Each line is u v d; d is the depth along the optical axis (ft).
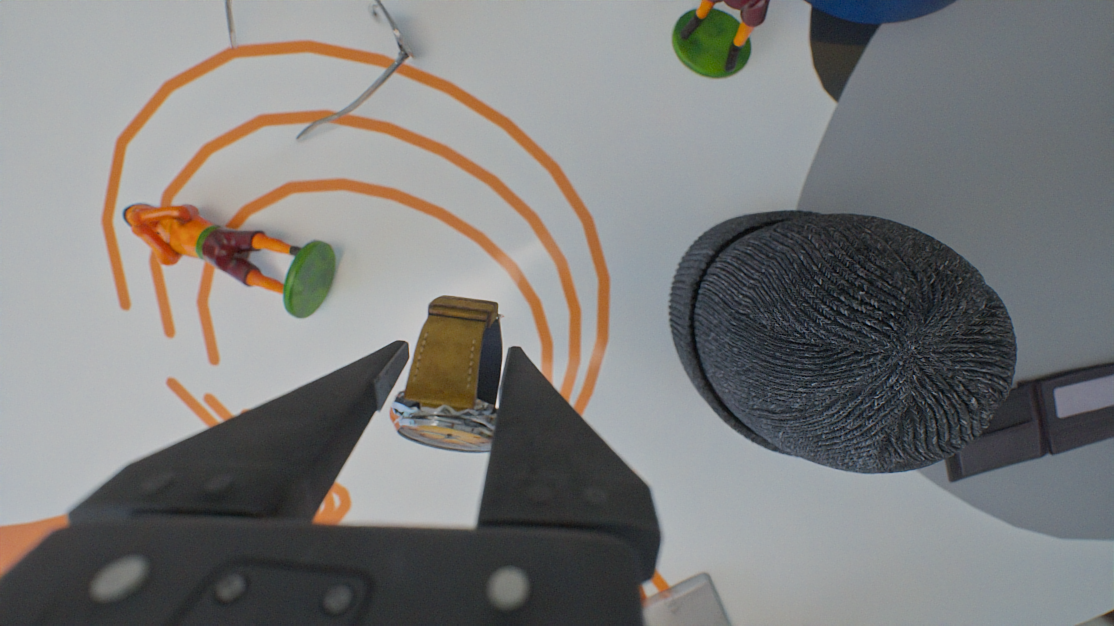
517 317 1.330
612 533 0.289
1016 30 1.241
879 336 0.728
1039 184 1.265
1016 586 1.338
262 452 0.324
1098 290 1.278
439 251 1.324
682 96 1.277
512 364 0.491
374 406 0.444
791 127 1.274
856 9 1.204
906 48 1.252
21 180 1.346
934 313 0.709
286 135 1.315
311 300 1.259
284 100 1.309
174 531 0.235
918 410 0.737
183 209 1.199
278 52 1.301
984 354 0.715
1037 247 1.276
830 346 0.760
